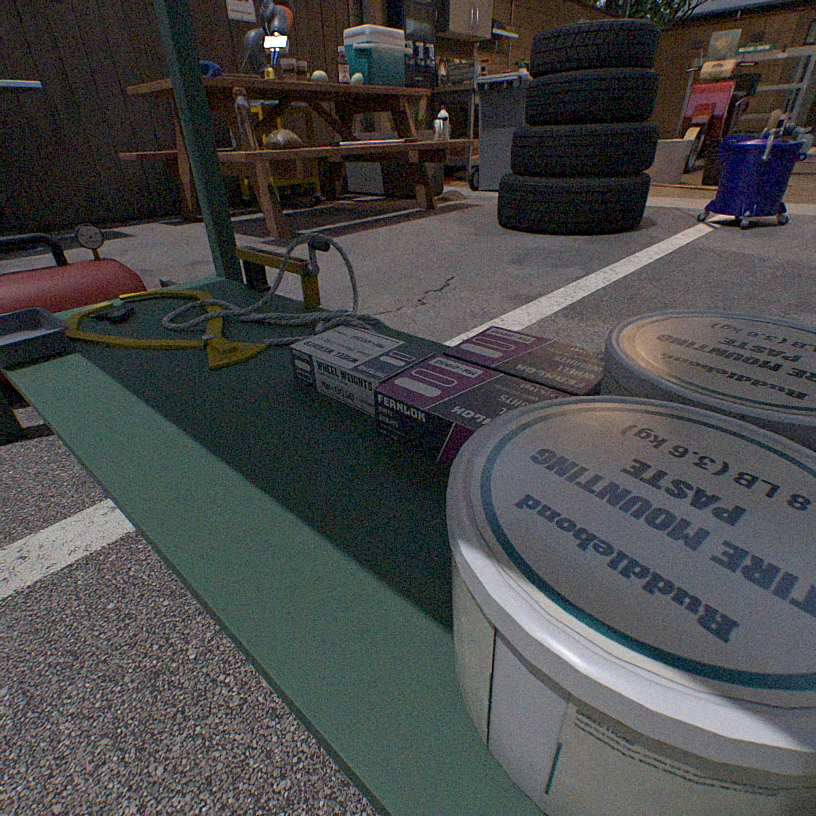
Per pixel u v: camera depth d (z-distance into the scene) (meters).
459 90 4.827
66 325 0.711
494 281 1.703
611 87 2.096
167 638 0.516
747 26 6.915
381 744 0.243
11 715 0.451
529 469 0.237
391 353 0.557
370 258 2.086
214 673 0.480
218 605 0.319
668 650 0.153
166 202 3.451
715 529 0.198
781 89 6.936
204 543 0.369
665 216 2.800
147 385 0.614
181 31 0.866
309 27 3.833
